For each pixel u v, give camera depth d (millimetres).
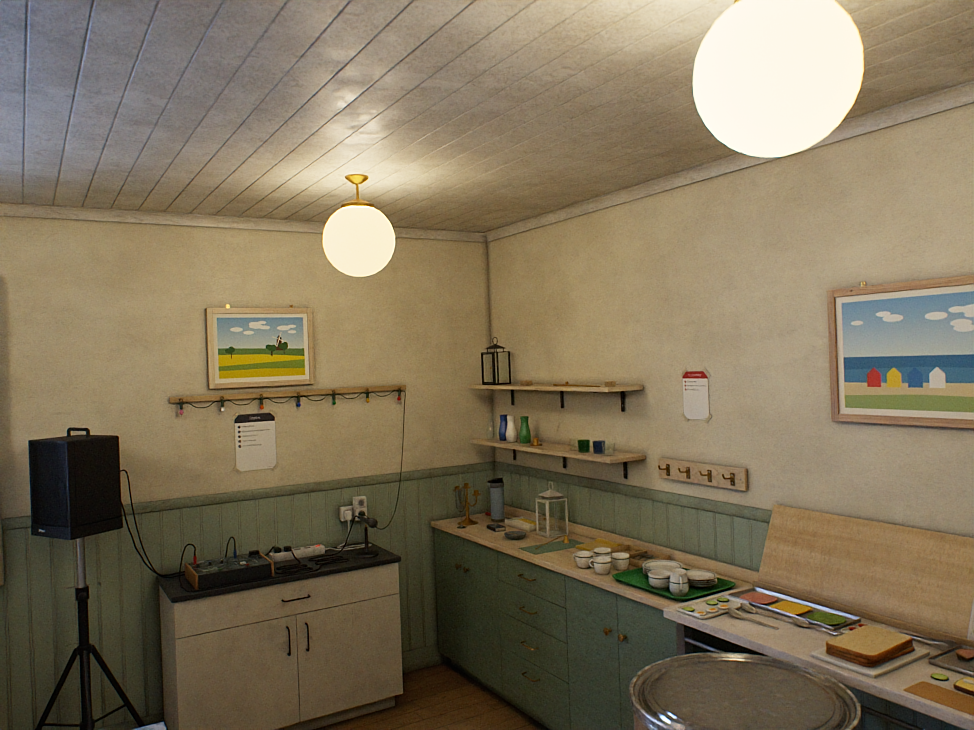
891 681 2102
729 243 3228
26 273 3586
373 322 4474
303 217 4120
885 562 2618
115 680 3591
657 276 3596
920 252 2549
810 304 2908
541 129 2685
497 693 4183
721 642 3017
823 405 2875
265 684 3681
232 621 3608
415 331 4612
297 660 3771
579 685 3442
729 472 3241
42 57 1923
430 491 4643
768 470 3096
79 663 3668
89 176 3100
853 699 1994
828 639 2420
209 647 3553
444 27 1835
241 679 3624
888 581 2588
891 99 2497
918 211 2550
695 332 3406
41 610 3592
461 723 3873
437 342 4687
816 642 2399
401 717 3962
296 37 1860
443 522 4573
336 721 3931
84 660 3421
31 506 3418
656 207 3587
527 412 4554
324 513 4301
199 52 1927
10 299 3551
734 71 1369
